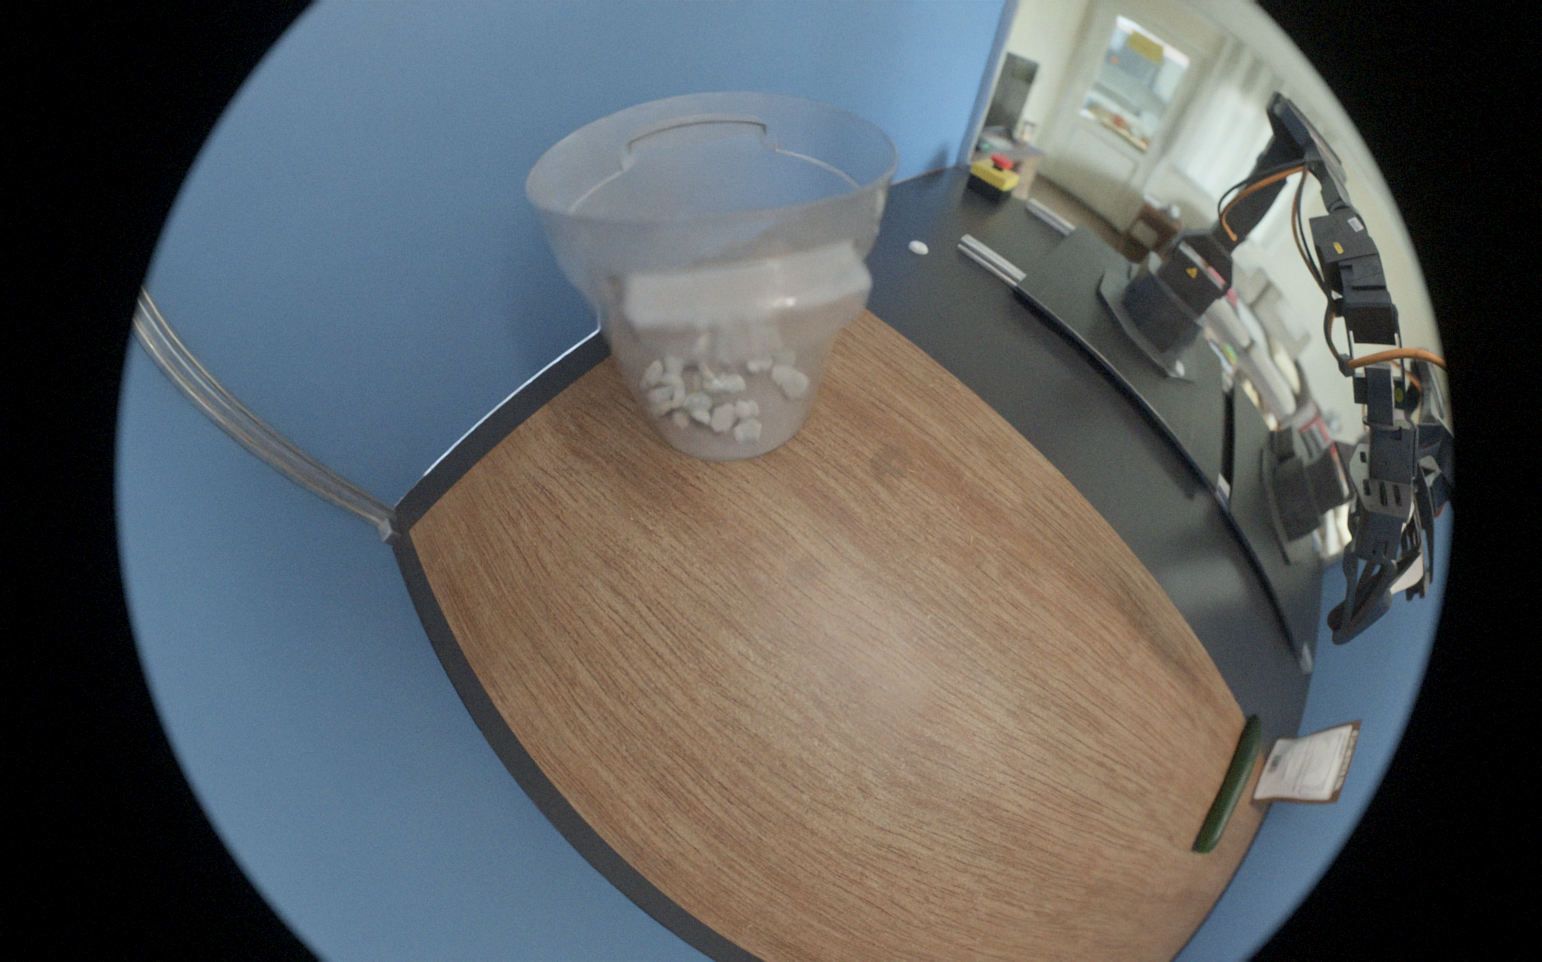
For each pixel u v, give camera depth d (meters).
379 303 0.176
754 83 0.263
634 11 0.143
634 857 0.199
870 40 0.275
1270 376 1.411
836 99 0.335
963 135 0.549
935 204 0.526
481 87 0.125
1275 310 1.382
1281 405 1.434
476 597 0.267
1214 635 0.277
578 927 0.122
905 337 0.396
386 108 0.084
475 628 0.257
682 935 0.170
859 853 0.211
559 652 0.259
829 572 0.297
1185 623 0.283
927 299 0.424
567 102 0.180
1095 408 0.383
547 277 0.289
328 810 0.052
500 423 0.332
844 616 0.284
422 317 0.216
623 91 0.201
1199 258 1.530
